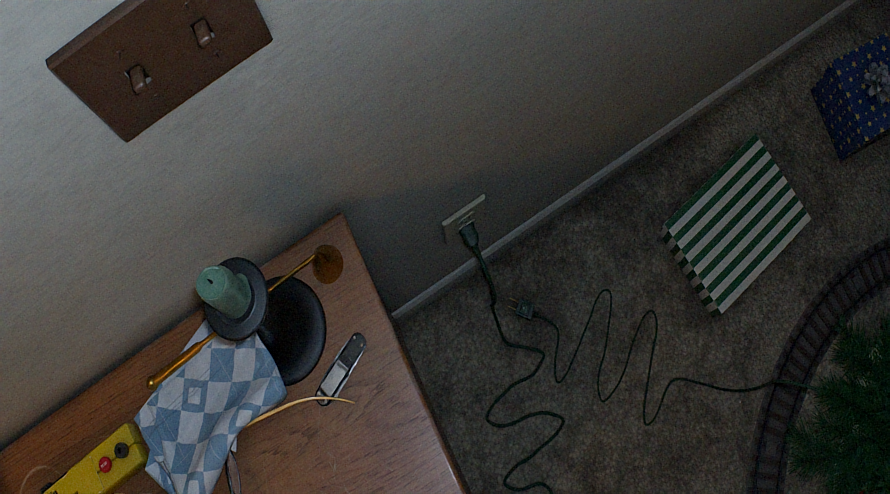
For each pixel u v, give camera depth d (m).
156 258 0.722
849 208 1.612
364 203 0.937
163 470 0.836
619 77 1.116
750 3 1.190
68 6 0.402
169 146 0.582
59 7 0.398
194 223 0.713
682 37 1.132
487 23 0.734
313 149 0.738
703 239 1.535
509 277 1.599
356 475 0.840
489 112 0.931
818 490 1.520
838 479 1.150
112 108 0.489
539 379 1.566
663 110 1.445
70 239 0.598
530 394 1.562
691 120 1.620
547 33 0.835
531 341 1.578
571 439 1.546
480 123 0.944
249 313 0.688
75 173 0.531
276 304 0.846
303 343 0.849
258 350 0.839
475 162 1.055
